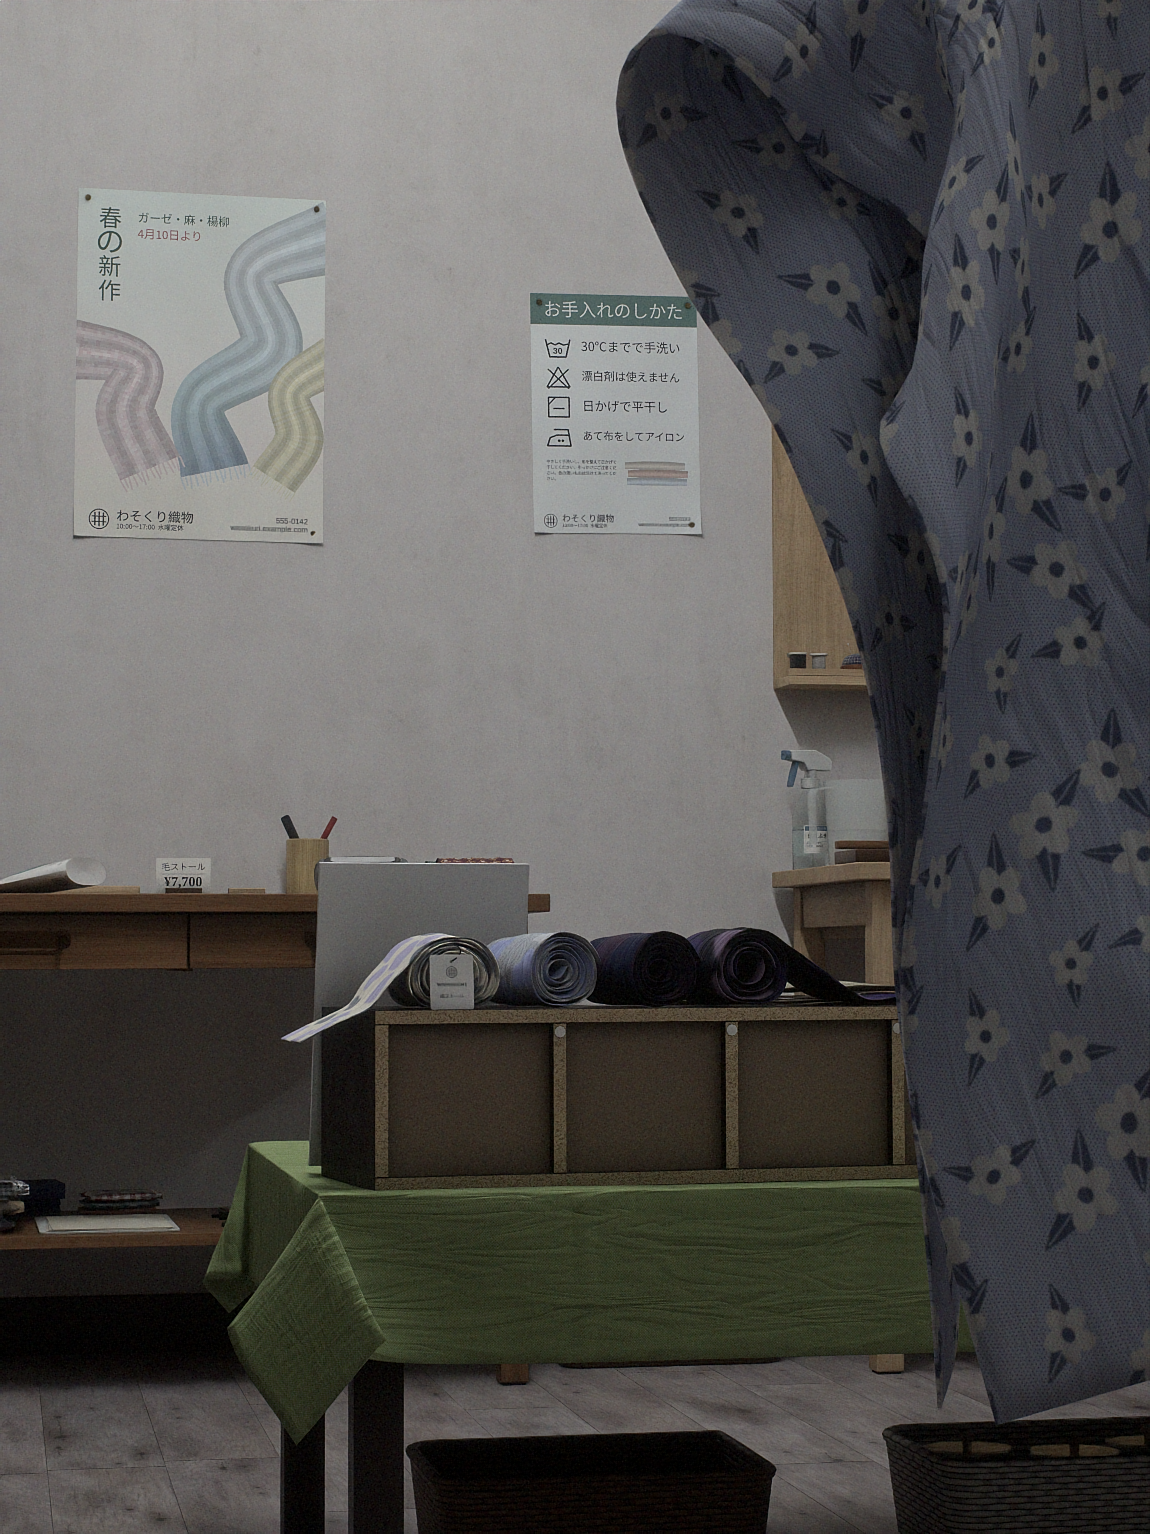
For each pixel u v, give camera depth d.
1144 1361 1.169
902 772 1.278
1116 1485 3.202
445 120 5.338
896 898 1.278
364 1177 2.776
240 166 5.265
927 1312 2.785
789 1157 2.866
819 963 5.276
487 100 5.354
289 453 5.249
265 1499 3.705
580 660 5.326
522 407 5.333
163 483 5.205
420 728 5.266
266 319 5.257
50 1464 3.970
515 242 5.348
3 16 5.205
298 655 5.234
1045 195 1.210
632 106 1.273
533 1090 2.797
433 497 5.294
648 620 5.353
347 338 5.283
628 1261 2.735
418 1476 3.226
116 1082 5.134
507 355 5.334
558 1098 2.791
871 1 1.260
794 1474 3.870
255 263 5.259
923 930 1.174
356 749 5.243
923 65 1.272
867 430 1.277
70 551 5.172
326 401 5.269
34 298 5.186
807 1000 3.013
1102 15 1.215
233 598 5.219
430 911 2.992
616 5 5.408
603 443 5.352
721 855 5.353
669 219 1.283
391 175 5.314
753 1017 2.851
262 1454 4.043
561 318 5.354
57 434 5.180
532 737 5.302
